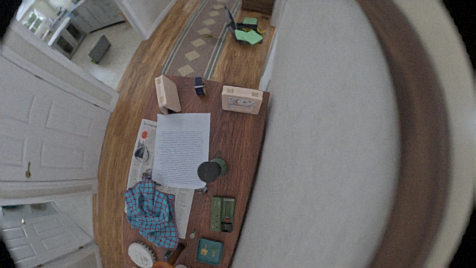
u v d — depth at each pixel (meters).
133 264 0.422
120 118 1.368
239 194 0.477
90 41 1.673
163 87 0.439
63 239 0.699
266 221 0.263
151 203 0.452
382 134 0.063
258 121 0.514
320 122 0.158
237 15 1.572
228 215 0.455
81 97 0.879
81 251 0.798
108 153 1.309
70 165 0.853
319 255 0.087
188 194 0.478
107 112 1.306
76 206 1.195
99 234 1.146
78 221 1.157
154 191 0.468
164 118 0.516
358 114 0.091
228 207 0.459
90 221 1.171
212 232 0.456
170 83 0.494
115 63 1.504
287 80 0.357
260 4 1.427
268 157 0.404
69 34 1.231
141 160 0.498
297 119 0.241
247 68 1.424
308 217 0.130
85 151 1.059
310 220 0.124
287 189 0.213
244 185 0.482
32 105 0.352
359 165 0.082
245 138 0.506
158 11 1.458
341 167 0.103
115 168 1.283
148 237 0.440
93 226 1.156
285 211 0.194
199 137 0.507
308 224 0.125
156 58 1.477
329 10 0.131
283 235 0.171
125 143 1.323
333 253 0.073
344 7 0.094
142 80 1.433
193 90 0.537
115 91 1.427
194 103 0.528
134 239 0.446
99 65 1.523
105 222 1.180
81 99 0.893
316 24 0.183
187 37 1.513
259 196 0.388
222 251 0.443
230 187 0.481
